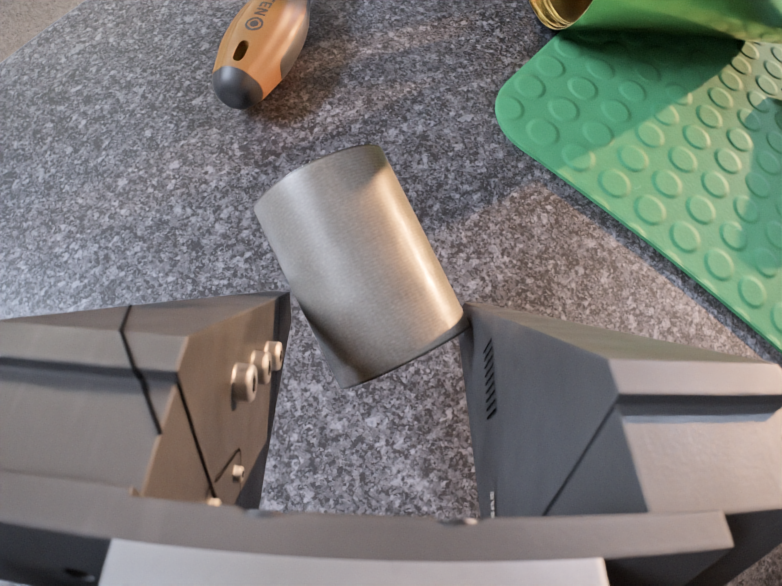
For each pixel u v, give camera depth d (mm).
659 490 51
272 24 228
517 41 278
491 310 127
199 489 66
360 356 126
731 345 221
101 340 57
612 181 245
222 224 225
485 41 276
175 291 212
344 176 125
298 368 205
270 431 124
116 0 272
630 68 276
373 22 275
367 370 126
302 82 256
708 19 242
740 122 270
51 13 1546
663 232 237
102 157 233
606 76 272
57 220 220
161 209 225
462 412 203
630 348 72
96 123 240
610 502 58
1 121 238
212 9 272
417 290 126
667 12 236
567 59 274
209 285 214
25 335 57
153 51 259
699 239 238
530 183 244
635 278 230
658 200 244
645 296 227
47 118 240
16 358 54
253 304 103
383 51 268
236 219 226
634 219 239
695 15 238
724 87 279
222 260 219
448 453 197
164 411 54
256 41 224
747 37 265
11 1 1564
